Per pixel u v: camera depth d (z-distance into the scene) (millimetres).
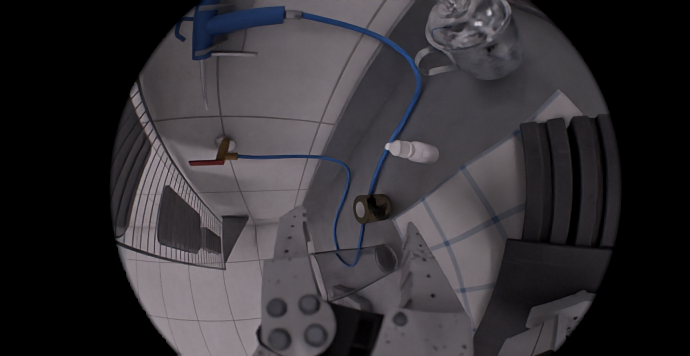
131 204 71
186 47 66
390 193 284
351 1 109
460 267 168
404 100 242
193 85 121
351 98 257
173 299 267
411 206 242
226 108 190
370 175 335
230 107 193
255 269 597
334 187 506
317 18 103
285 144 326
